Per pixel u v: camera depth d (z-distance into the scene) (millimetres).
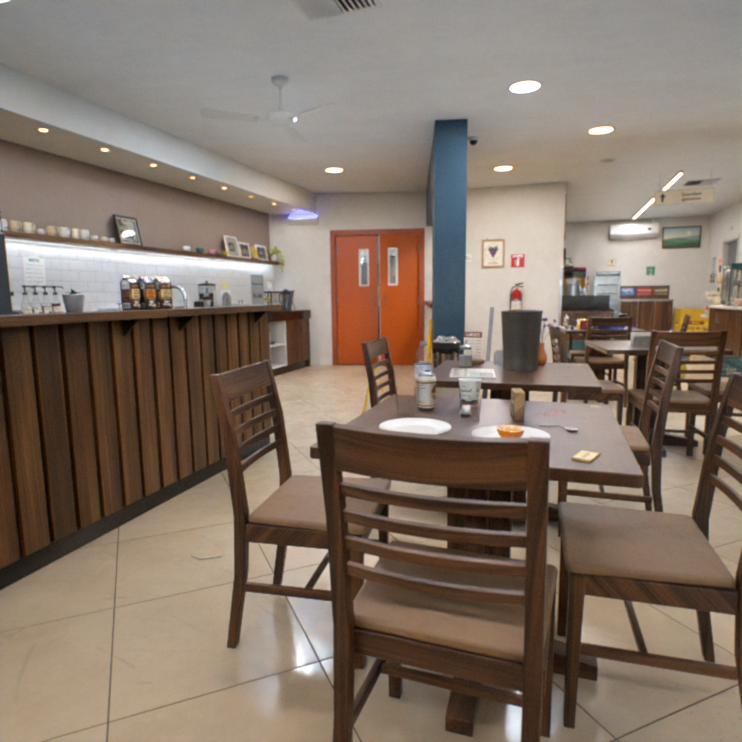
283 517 1674
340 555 1076
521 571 958
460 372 2647
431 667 1103
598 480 1180
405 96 4445
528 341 2655
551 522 2717
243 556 1711
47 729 1448
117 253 5688
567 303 8102
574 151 6236
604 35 3433
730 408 1565
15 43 3444
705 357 9433
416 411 1805
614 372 5761
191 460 3215
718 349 3269
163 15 3125
